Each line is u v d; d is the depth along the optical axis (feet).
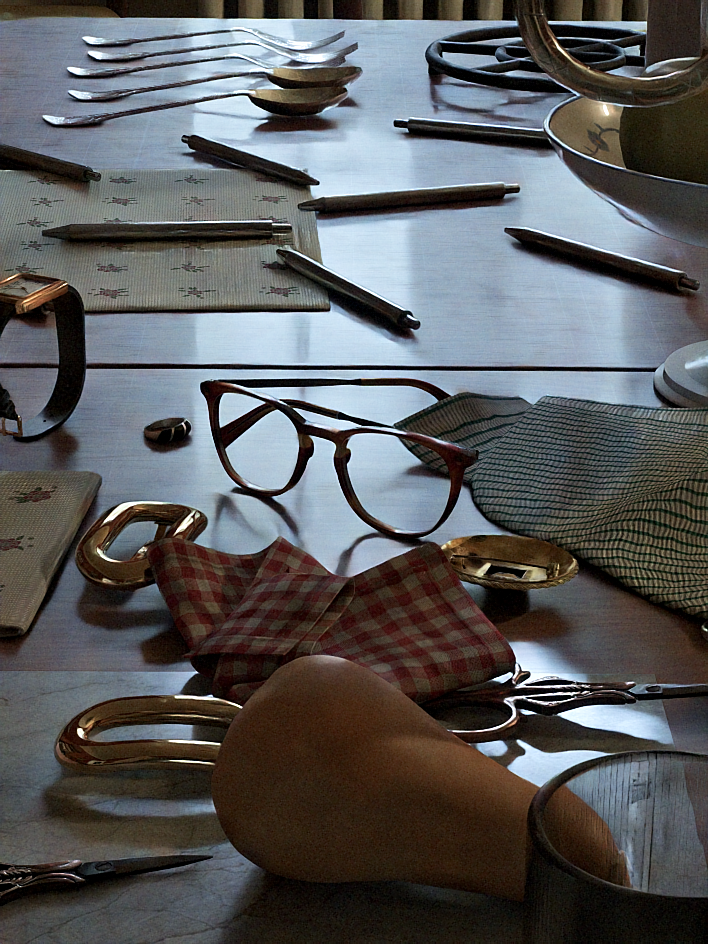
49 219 4.412
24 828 2.357
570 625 2.809
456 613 2.677
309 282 4.054
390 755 2.159
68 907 2.224
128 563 2.854
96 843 2.332
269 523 3.087
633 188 3.209
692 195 3.145
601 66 5.399
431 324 3.862
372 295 3.903
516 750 2.517
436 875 2.190
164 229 4.272
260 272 4.106
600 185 3.276
